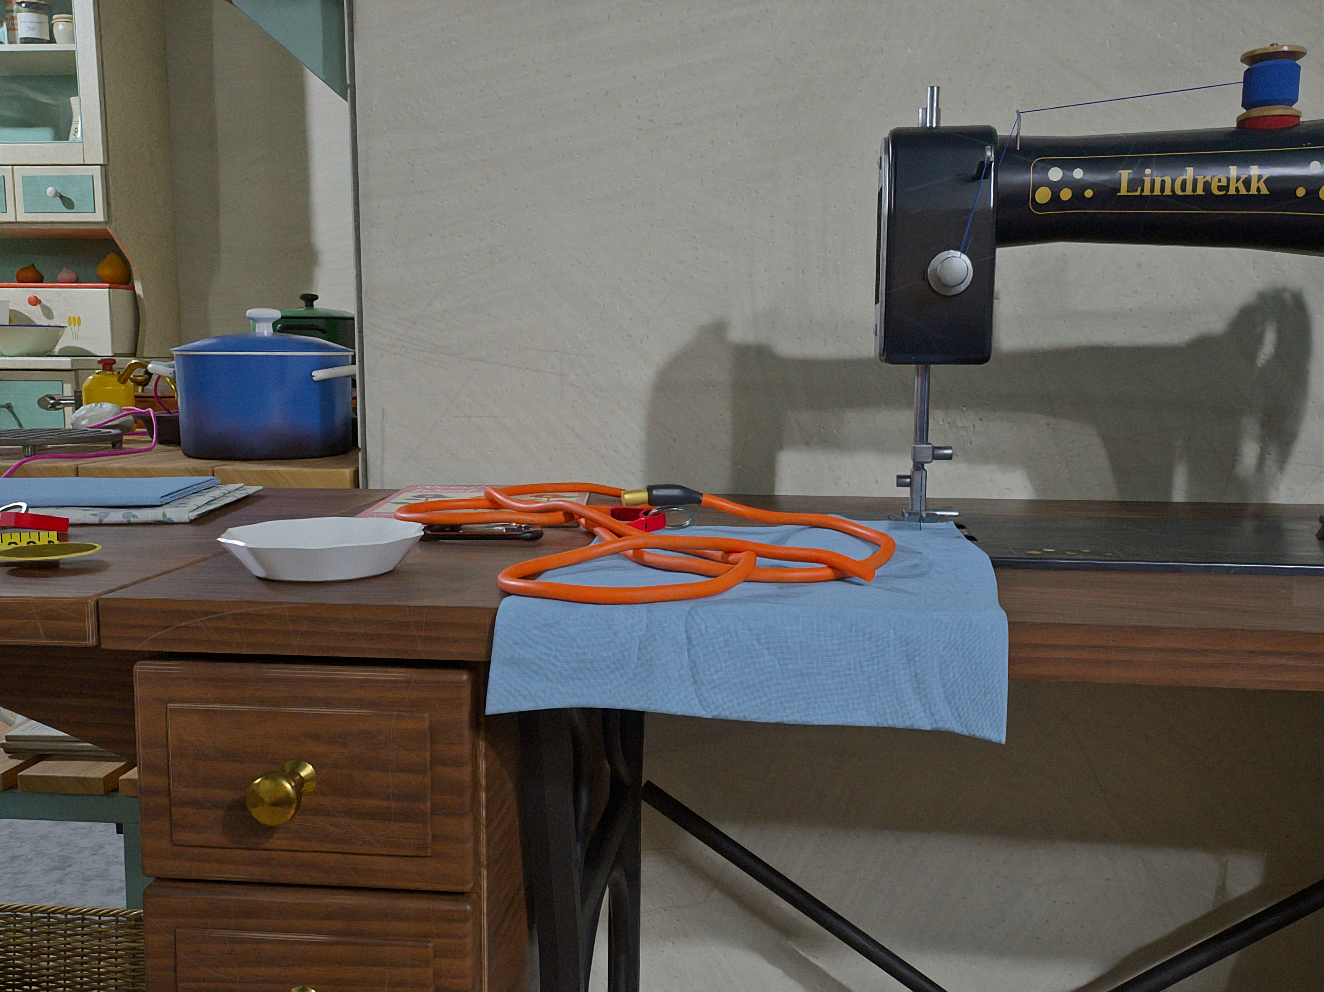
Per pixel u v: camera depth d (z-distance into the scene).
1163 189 0.655
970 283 0.662
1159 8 0.899
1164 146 0.658
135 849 1.577
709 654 0.514
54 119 3.335
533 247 0.975
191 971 0.571
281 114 3.271
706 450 0.977
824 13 0.927
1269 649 0.494
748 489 0.977
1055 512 0.853
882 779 0.992
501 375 0.990
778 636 0.512
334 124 3.257
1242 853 0.964
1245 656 0.495
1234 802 0.960
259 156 3.291
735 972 1.026
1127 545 0.671
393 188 0.983
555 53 0.955
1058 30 0.909
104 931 1.568
